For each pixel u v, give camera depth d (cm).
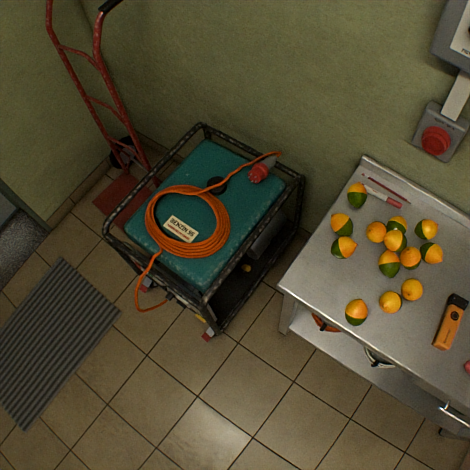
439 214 102.2
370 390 148.4
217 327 139.6
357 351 138.0
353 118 100.0
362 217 103.7
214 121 149.3
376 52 77.8
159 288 177.0
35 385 157.8
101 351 164.8
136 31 129.7
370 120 96.3
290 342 161.1
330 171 126.9
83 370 161.1
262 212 126.7
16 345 167.2
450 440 133.8
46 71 141.0
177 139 185.4
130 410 152.0
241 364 158.5
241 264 154.7
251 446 142.3
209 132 149.0
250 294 157.3
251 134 140.1
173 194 131.5
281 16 86.3
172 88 148.5
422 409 124.9
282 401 150.0
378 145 101.8
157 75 147.2
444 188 96.6
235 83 120.9
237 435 144.8
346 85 92.0
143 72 152.1
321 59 90.2
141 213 129.1
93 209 199.9
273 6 85.1
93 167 199.5
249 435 144.6
